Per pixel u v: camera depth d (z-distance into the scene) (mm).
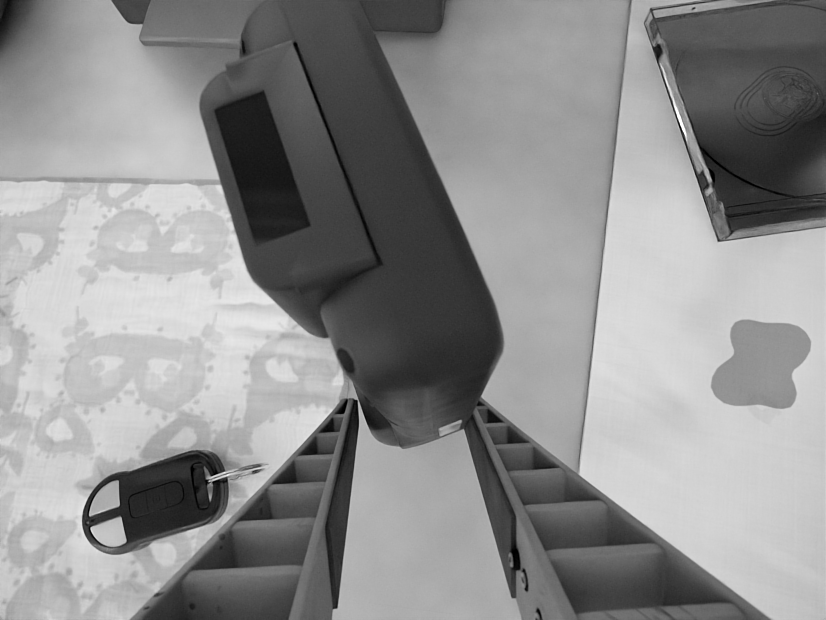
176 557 234
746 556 217
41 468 251
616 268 257
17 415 260
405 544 231
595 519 95
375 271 63
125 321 271
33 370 266
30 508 246
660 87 286
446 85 300
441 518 233
